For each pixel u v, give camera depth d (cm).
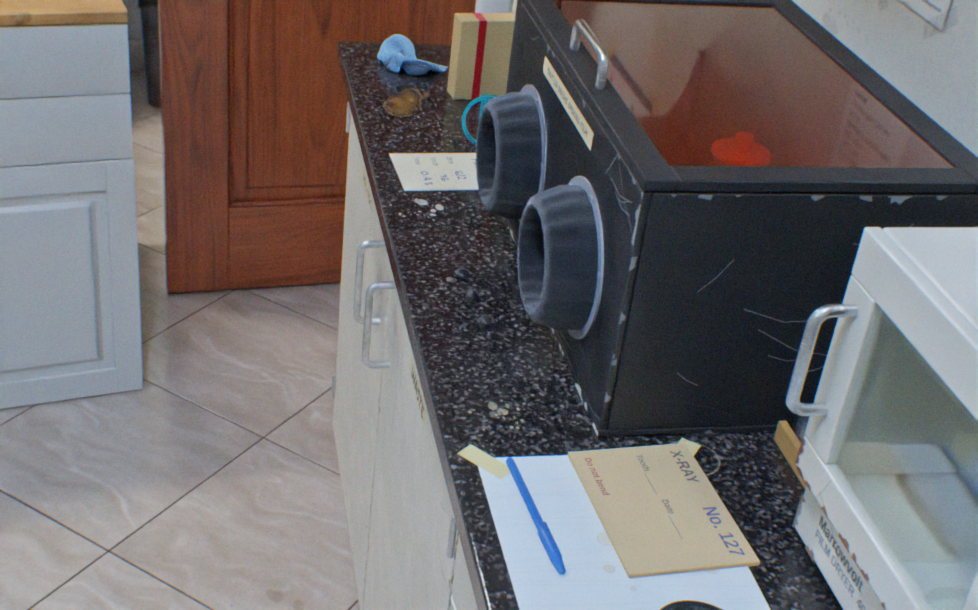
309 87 277.2
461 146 173.0
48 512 228.3
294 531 230.2
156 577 217.4
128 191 238.4
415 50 202.3
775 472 118.1
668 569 104.7
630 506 111.1
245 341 280.5
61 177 232.1
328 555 225.8
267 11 265.9
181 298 292.8
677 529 109.1
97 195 237.1
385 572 172.5
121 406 256.4
